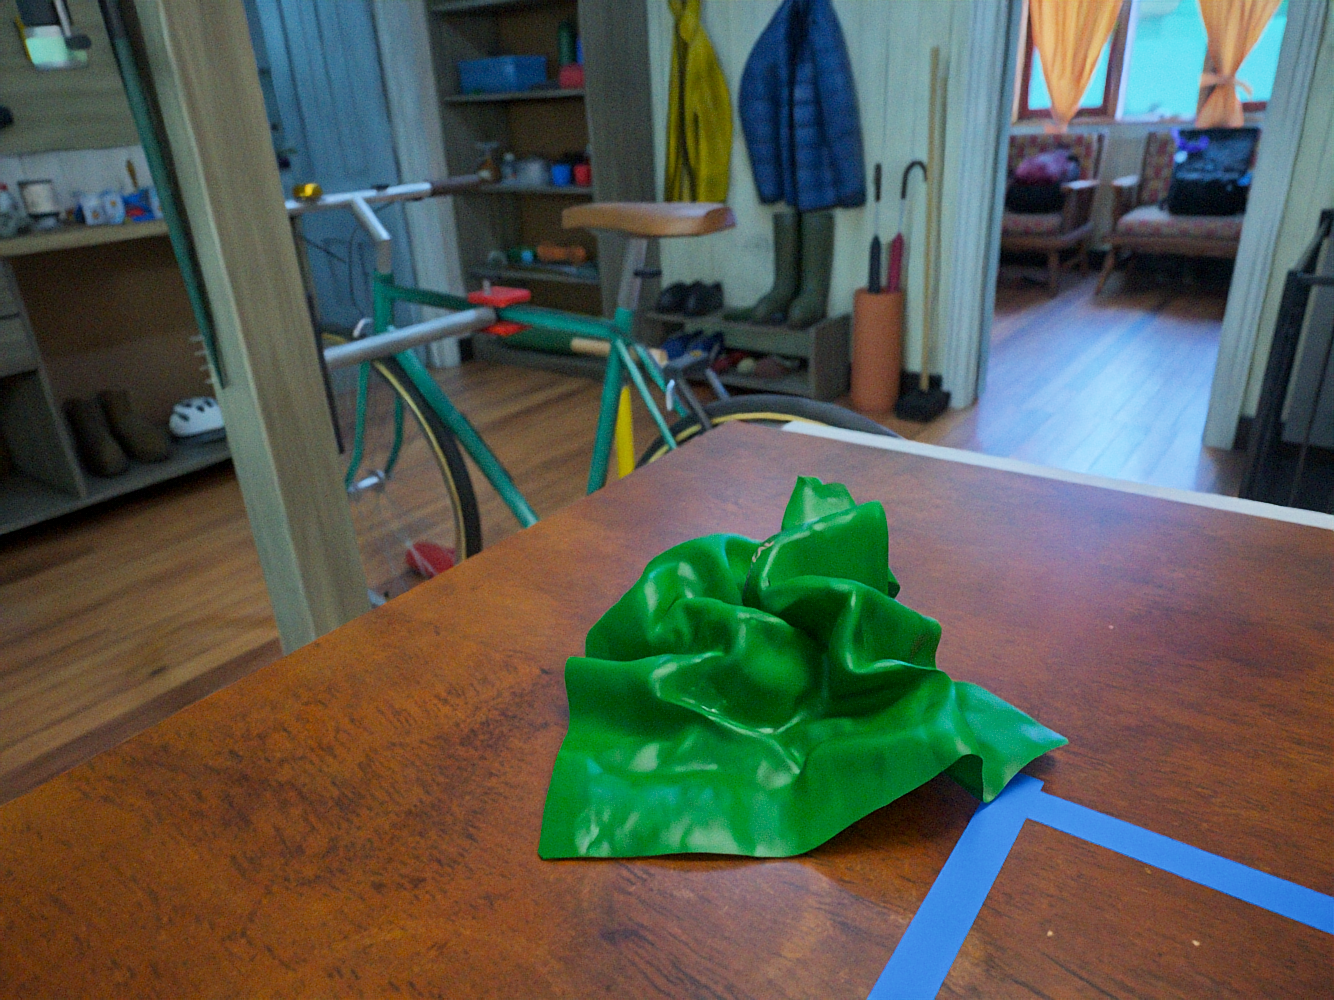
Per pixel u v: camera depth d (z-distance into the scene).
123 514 2.919
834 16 3.124
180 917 0.360
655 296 4.062
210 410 3.116
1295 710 0.442
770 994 0.317
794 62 3.239
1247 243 2.736
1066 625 0.519
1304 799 0.388
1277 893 0.345
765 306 3.502
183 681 2.036
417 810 0.409
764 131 3.389
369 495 2.962
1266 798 0.390
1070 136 5.246
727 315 3.653
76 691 2.020
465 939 0.344
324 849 0.390
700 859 0.375
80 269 3.025
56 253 2.960
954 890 0.354
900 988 0.317
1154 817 0.383
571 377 4.097
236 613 2.302
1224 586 0.550
